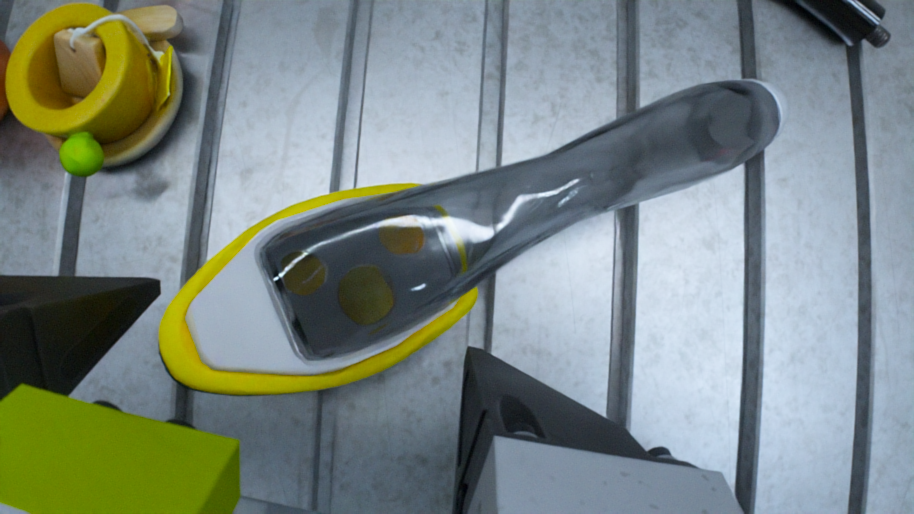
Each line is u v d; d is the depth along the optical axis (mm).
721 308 199
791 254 203
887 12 216
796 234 204
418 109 201
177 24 185
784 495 194
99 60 166
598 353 196
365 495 188
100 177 193
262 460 187
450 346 194
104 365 187
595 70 206
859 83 214
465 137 201
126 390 187
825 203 205
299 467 187
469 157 200
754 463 196
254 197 195
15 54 160
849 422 198
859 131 215
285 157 197
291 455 188
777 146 206
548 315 196
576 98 204
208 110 202
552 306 197
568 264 198
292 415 189
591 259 199
